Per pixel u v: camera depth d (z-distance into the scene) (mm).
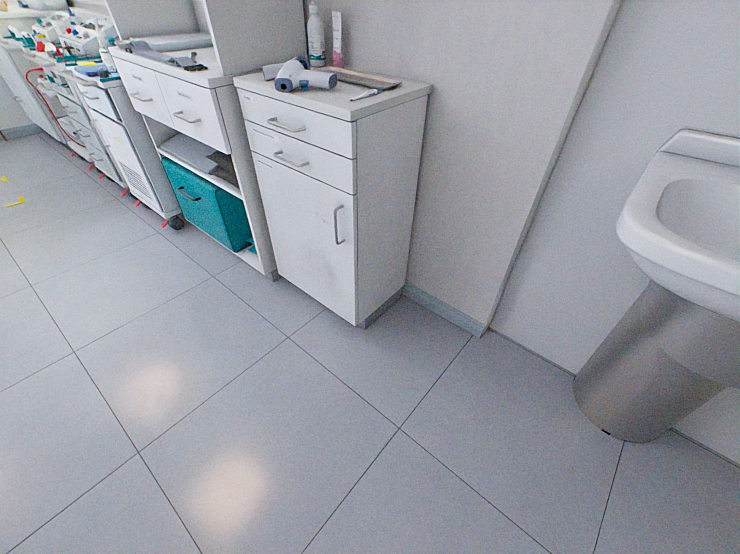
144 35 1444
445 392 1247
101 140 2004
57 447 1093
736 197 682
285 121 996
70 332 1435
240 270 1744
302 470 1047
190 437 1118
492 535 934
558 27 772
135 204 2112
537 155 934
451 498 997
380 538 925
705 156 750
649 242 540
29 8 2441
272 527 941
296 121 964
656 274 580
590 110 867
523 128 923
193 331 1445
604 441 1126
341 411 1189
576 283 1122
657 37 731
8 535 927
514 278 1269
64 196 2281
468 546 915
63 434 1123
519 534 937
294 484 1019
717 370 717
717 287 501
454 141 1072
